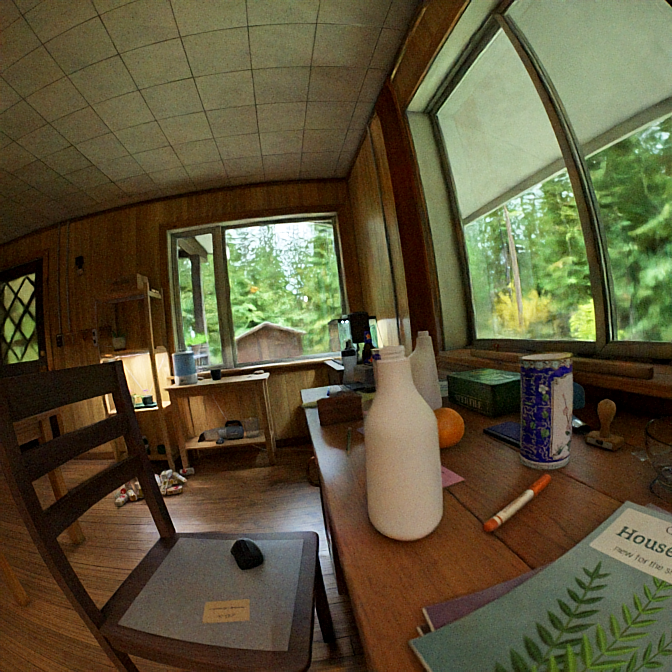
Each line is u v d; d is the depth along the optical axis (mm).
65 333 2393
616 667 52
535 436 369
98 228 2437
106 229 2448
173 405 2202
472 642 135
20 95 753
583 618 115
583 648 89
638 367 407
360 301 2747
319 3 843
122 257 2482
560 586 155
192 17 796
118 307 2495
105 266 2464
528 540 238
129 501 1729
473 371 794
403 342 1885
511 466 396
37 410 442
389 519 281
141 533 1374
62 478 1210
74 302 2434
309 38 1062
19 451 361
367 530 313
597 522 222
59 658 425
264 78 1319
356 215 2574
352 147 2159
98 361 2159
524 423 389
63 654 457
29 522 335
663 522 155
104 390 653
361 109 1687
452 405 769
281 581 553
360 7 870
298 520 1520
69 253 2405
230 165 2207
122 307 2500
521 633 128
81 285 2438
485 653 122
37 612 606
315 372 2721
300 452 2535
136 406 2257
